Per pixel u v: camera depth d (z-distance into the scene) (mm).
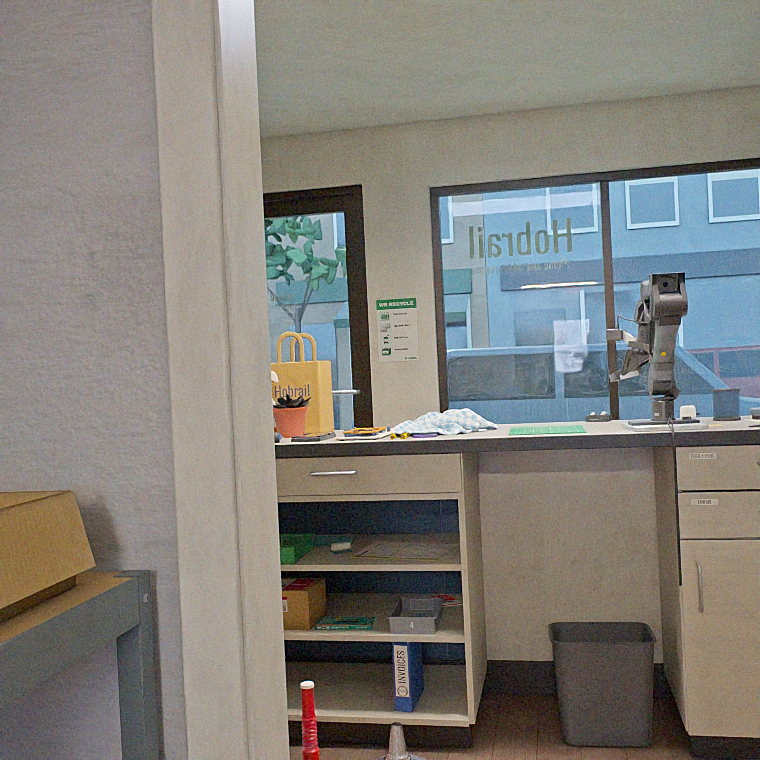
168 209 945
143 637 928
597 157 4302
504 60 3656
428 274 4480
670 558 2509
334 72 3704
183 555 948
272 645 1025
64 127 987
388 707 2585
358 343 4611
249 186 1019
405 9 3101
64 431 992
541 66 3749
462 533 2455
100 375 982
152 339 969
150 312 969
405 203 4499
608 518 2849
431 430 2561
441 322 4520
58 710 999
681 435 2287
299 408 2772
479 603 2757
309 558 2651
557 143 4340
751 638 2287
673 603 2488
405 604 2744
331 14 3113
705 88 4157
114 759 985
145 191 968
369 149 4533
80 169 983
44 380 996
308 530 3060
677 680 2478
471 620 2495
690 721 2321
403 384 4515
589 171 4326
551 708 2770
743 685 2293
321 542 2849
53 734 1000
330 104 4132
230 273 948
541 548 2894
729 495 2293
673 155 4230
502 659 2926
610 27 3354
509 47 3512
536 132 4360
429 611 2727
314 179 4595
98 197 979
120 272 975
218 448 938
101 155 978
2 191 1004
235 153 977
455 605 2801
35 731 1005
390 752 2039
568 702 2477
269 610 1020
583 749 2462
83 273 984
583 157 4316
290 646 3080
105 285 979
